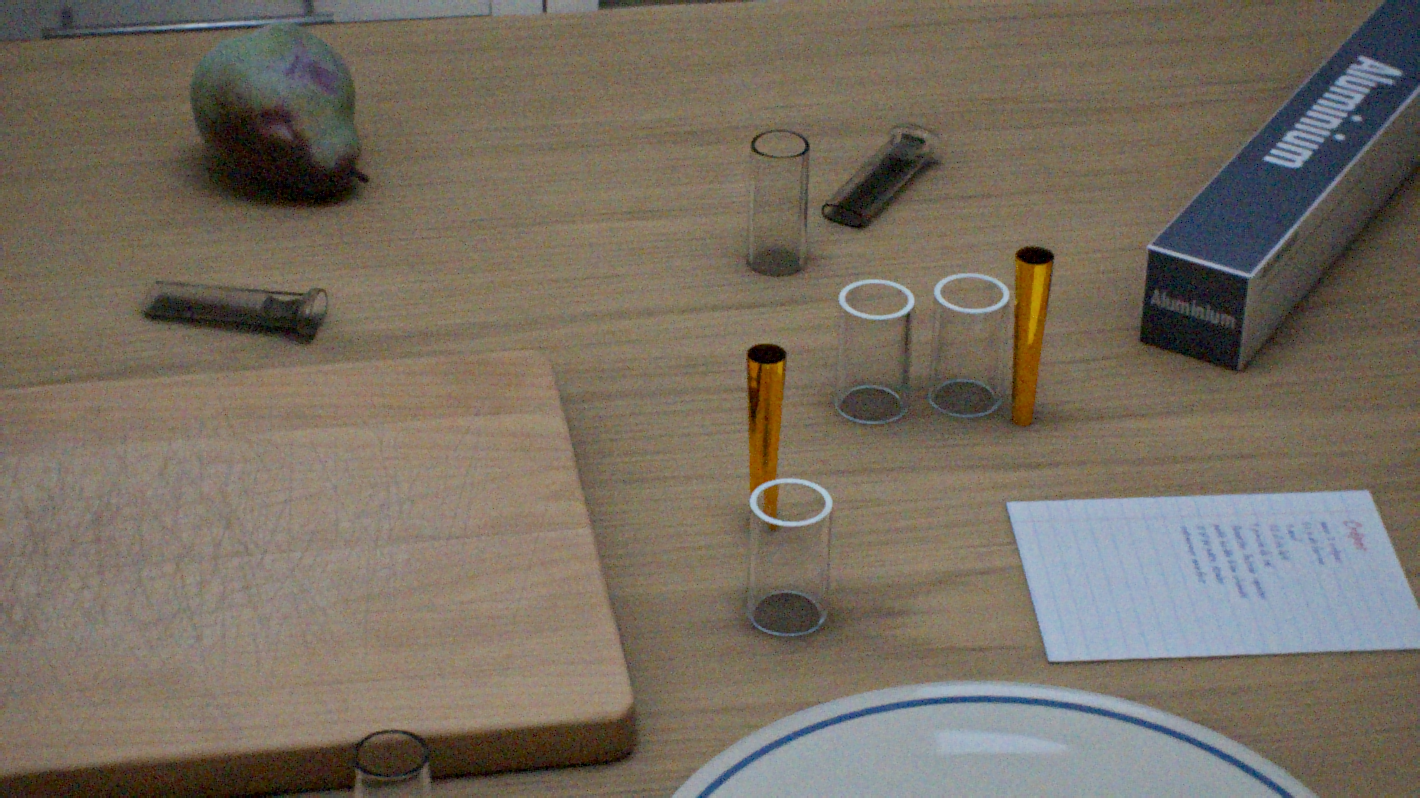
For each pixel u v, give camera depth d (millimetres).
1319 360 1476
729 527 1364
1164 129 1648
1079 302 1513
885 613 1318
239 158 1560
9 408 1387
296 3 2892
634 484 1388
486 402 1397
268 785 1217
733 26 1732
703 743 1250
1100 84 1686
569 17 1737
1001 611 1320
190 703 1228
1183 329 1471
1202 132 1646
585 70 1689
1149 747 1225
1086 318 1502
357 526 1322
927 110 1660
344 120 1567
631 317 1496
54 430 1374
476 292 1511
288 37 1561
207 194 1580
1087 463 1407
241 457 1360
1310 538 1363
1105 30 1735
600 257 1538
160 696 1232
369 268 1527
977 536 1362
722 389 1449
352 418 1385
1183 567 1345
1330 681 1287
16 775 1197
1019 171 1611
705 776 1200
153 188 1583
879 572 1340
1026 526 1366
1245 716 1268
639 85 1677
